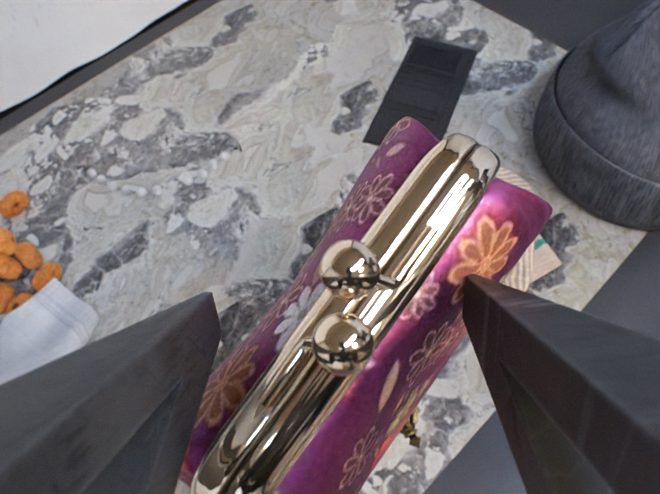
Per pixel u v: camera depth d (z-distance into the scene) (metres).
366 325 0.068
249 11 0.679
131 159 0.564
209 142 0.570
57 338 0.445
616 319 0.446
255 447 0.077
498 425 0.409
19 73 0.597
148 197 0.537
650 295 0.455
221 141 0.569
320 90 0.600
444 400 0.420
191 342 0.087
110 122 0.593
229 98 0.602
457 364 0.434
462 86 0.590
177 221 0.520
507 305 0.077
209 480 0.078
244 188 0.536
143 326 0.080
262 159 0.554
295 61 0.627
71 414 0.056
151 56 0.646
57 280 0.475
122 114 0.599
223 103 0.598
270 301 0.471
